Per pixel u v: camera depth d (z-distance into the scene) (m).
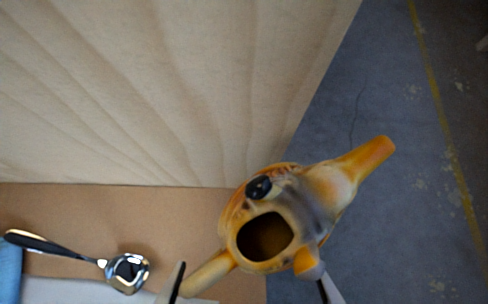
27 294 0.378
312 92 0.167
